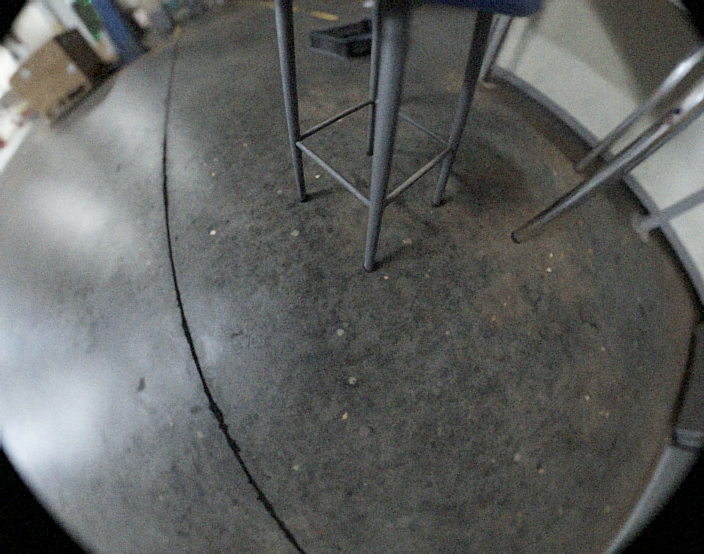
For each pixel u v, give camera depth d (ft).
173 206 1.810
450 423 1.069
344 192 1.802
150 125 2.593
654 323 1.140
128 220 1.767
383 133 0.590
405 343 1.304
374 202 0.870
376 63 1.042
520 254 1.540
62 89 3.855
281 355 1.278
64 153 2.812
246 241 1.626
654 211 1.381
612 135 1.369
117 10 3.894
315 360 1.268
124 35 4.786
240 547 0.656
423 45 3.511
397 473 0.948
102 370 1.113
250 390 1.173
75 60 3.678
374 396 1.169
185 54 4.379
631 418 0.826
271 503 0.844
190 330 1.324
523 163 1.992
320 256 1.566
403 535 0.742
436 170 1.907
